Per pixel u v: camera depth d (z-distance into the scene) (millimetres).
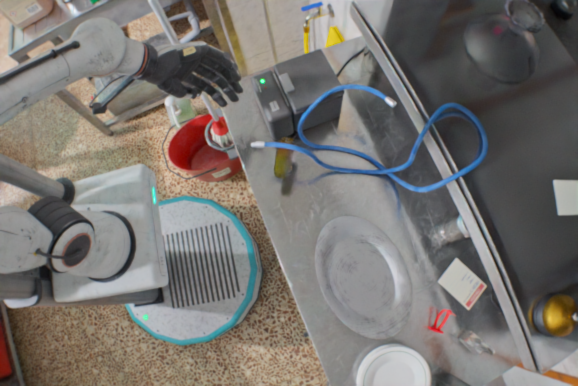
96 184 815
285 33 1682
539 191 639
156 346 1607
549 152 659
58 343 1625
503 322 755
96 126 1769
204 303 1400
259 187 878
